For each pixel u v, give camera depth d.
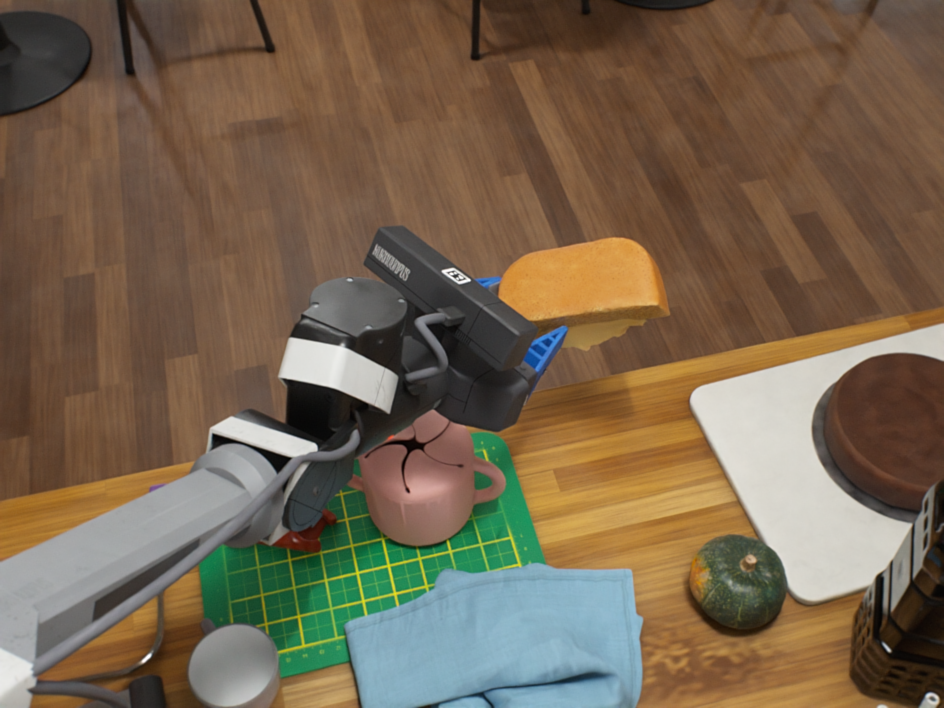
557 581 0.851
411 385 0.682
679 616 0.849
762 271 2.344
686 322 2.255
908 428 0.904
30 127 2.681
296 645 0.834
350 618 0.848
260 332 2.252
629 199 2.492
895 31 2.890
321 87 2.768
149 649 0.837
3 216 2.481
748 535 0.893
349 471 0.666
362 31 2.920
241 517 0.521
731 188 2.511
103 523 0.512
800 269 2.346
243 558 0.882
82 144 2.638
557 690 0.789
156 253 2.400
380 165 2.576
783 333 2.233
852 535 0.881
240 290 2.327
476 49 2.813
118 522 0.516
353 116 2.693
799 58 2.821
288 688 0.816
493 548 0.885
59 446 2.077
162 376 2.181
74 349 2.229
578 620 0.838
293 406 0.647
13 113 2.714
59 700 0.812
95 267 2.376
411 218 2.461
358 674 0.807
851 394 0.926
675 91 2.740
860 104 2.699
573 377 2.167
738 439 0.942
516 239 2.414
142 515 0.527
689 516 0.905
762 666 0.822
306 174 2.559
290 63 2.834
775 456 0.930
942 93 2.722
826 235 2.411
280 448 0.596
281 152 2.610
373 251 0.715
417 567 0.875
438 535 0.869
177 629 0.847
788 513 0.894
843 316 2.260
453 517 0.861
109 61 2.849
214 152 2.613
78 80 2.799
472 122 2.673
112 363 2.204
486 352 0.678
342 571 0.874
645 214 2.460
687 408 0.976
